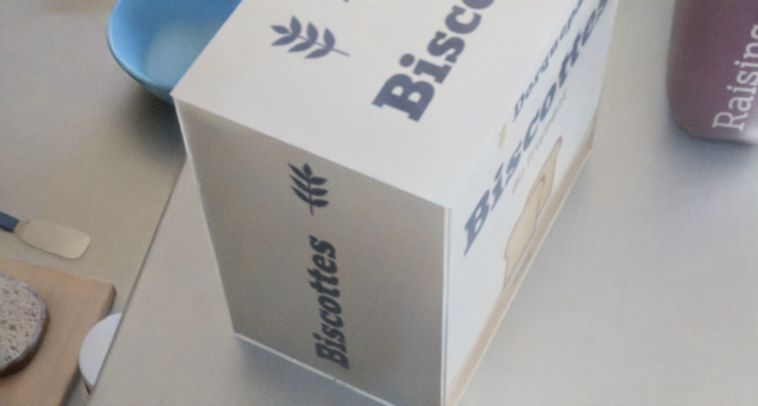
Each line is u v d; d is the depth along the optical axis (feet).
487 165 1.122
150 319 1.500
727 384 1.431
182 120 1.152
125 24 3.693
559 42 1.203
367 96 1.113
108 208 3.515
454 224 1.092
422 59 1.136
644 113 1.656
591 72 1.418
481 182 1.126
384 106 1.106
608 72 1.697
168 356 1.472
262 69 1.134
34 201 3.535
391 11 1.170
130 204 3.520
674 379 1.437
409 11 1.170
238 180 1.186
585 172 1.605
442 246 1.102
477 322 1.353
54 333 3.226
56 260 3.422
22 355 3.143
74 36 3.886
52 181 3.573
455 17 1.164
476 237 1.189
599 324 1.480
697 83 1.528
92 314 3.255
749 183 1.588
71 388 3.171
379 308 1.249
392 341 1.294
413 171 1.065
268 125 1.098
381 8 1.173
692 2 1.466
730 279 1.509
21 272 3.333
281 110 1.107
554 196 1.506
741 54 1.460
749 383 1.431
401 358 1.316
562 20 1.181
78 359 2.882
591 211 1.570
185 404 1.436
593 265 1.526
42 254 3.434
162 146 3.633
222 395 1.441
